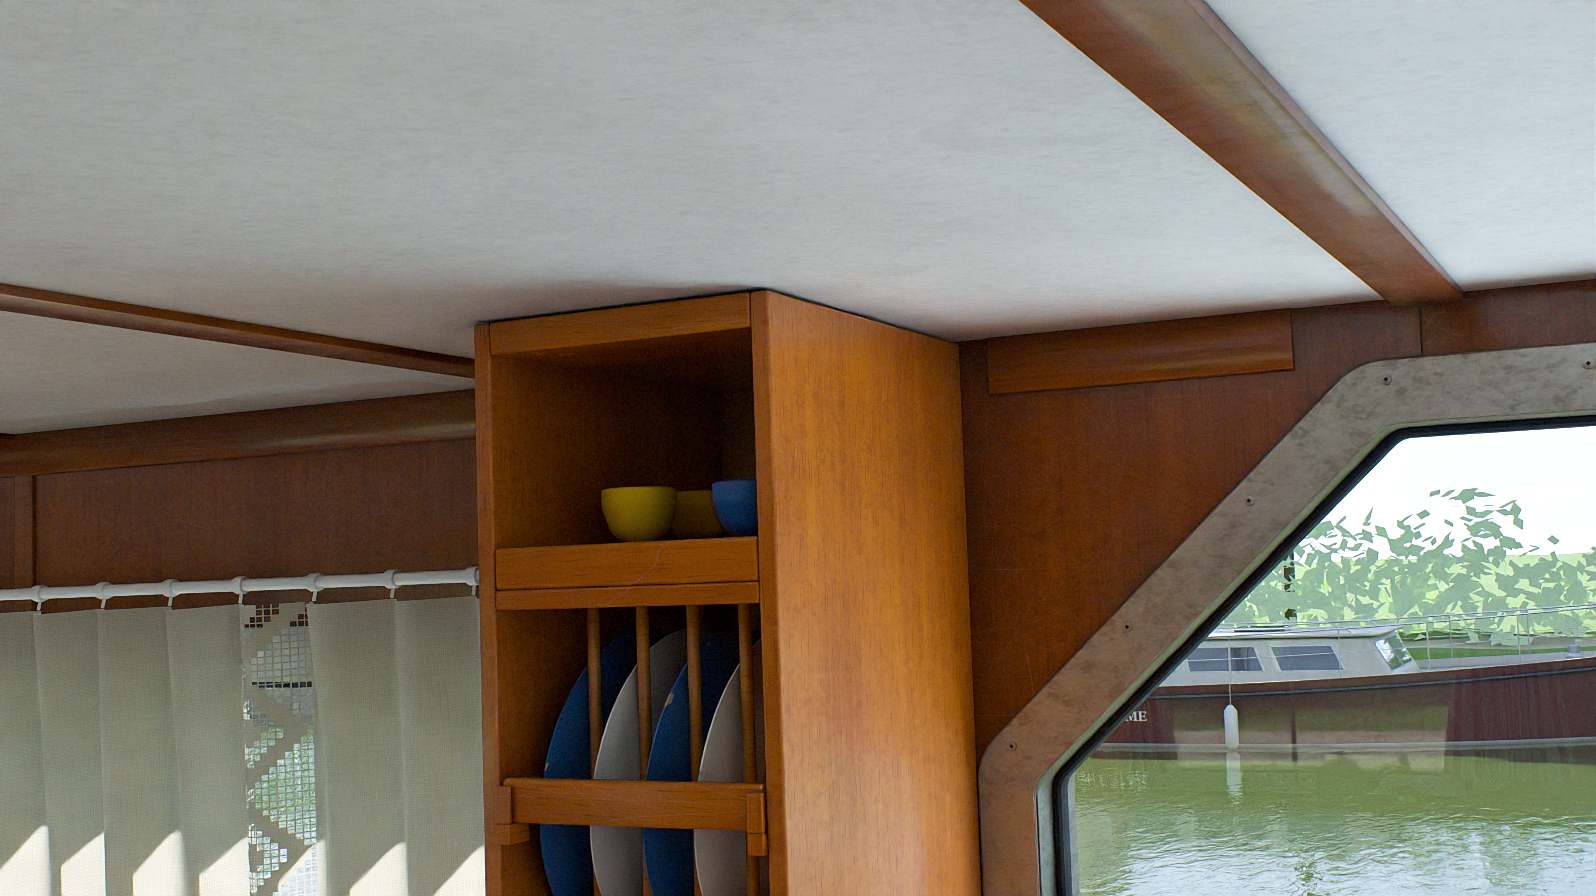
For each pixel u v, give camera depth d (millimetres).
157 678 1516
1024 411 1216
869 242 869
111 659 1501
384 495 1464
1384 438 1137
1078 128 661
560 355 1080
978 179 740
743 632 1034
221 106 594
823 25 529
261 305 992
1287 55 576
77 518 1624
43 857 1586
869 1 509
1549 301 1069
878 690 1080
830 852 1007
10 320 1014
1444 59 587
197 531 1556
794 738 977
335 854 1389
